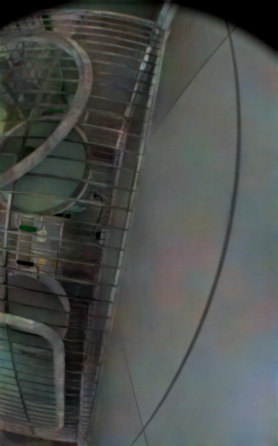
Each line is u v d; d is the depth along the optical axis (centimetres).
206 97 7.7
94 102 89.6
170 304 10.4
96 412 30.0
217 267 6.7
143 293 15.9
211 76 6.7
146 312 14.2
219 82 6.1
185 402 6.2
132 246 23.6
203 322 6.9
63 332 45.7
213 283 6.8
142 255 18.3
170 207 12.7
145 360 12.2
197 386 5.9
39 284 48.9
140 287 17.1
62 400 20.8
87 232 97.1
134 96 31.1
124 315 21.6
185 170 10.7
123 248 18.1
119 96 80.9
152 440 7.3
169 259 11.7
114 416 16.5
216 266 6.8
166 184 14.0
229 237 6.2
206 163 8.1
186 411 5.8
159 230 14.4
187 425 5.3
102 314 46.2
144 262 17.2
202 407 5.1
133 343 15.9
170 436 6.0
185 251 9.7
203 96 8.0
